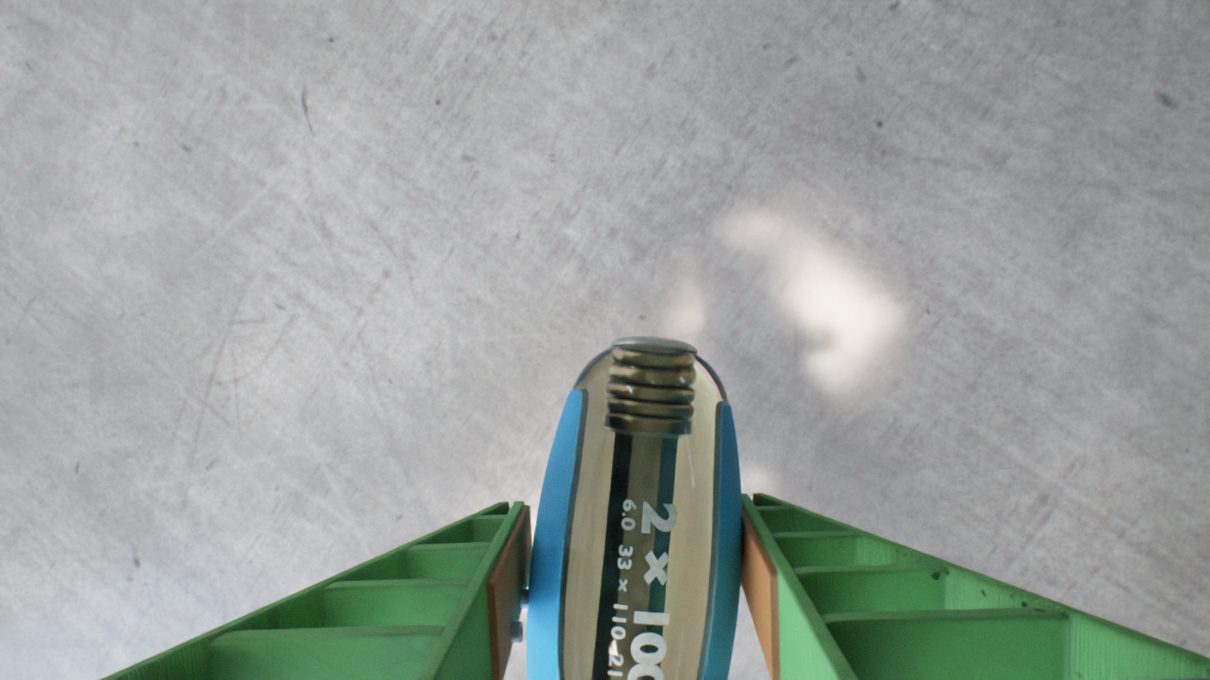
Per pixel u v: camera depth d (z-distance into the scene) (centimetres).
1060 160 31.8
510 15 35.3
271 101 37.5
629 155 34.8
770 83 33.5
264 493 39.0
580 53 34.8
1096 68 31.3
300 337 38.1
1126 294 31.7
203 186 38.4
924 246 32.9
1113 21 31.1
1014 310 32.5
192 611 40.1
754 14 33.5
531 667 11.7
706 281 34.5
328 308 37.7
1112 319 31.8
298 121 37.4
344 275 37.5
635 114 34.6
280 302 38.2
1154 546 32.1
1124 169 31.4
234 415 39.0
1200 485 31.7
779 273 34.0
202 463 39.5
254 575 39.4
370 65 36.6
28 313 40.6
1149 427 31.9
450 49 35.9
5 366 41.1
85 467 40.7
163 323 39.3
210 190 38.4
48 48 39.4
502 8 35.3
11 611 42.0
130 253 39.4
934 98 32.4
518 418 36.5
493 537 12.6
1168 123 31.0
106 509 40.6
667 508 11.0
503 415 36.6
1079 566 32.7
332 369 37.9
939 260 32.8
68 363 40.4
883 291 33.3
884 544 10.6
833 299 33.7
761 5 33.4
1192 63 30.8
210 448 39.3
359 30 36.5
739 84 33.7
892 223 33.0
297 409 38.4
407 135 36.5
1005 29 31.8
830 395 33.9
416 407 37.3
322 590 9.8
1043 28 31.6
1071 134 31.7
